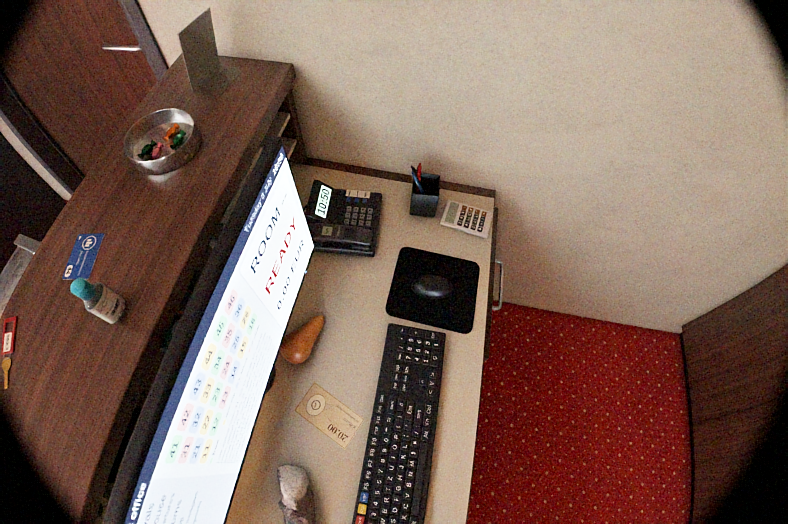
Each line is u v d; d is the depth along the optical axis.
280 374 0.798
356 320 0.864
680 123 0.753
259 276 0.543
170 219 0.618
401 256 0.949
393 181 1.078
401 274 0.924
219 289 0.434
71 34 0.971
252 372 0.577
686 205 0.951
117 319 0.517
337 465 0.711
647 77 0.689
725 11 0.538
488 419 1.445
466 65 0.764
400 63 0.792
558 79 0.743
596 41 0.658
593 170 0.929
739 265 1.111
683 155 0.820
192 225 0.613
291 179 0.600
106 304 0.489
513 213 1.145
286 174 0.576
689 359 1.452
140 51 0.997
